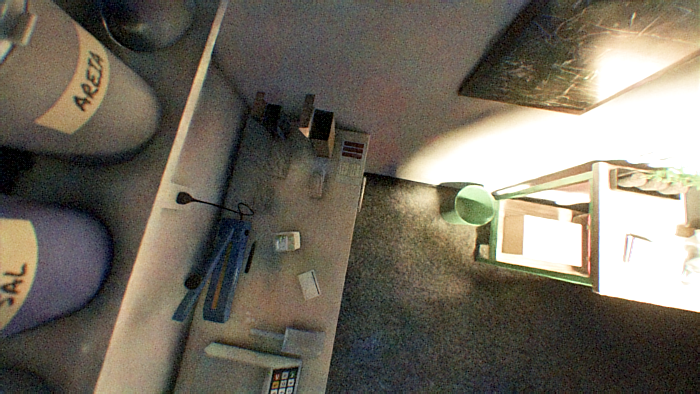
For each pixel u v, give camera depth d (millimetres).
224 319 838
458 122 878
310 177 973
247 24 604
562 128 796
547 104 673
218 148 883
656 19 408
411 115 890
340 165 979
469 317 1675
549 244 1371
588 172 997
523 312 1682
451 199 1584
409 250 1754
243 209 949
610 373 1615
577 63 524
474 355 1633
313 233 934
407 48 588
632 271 865
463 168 1336
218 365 748
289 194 960
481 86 652
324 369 850
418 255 1748
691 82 532
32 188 362
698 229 892
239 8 560
